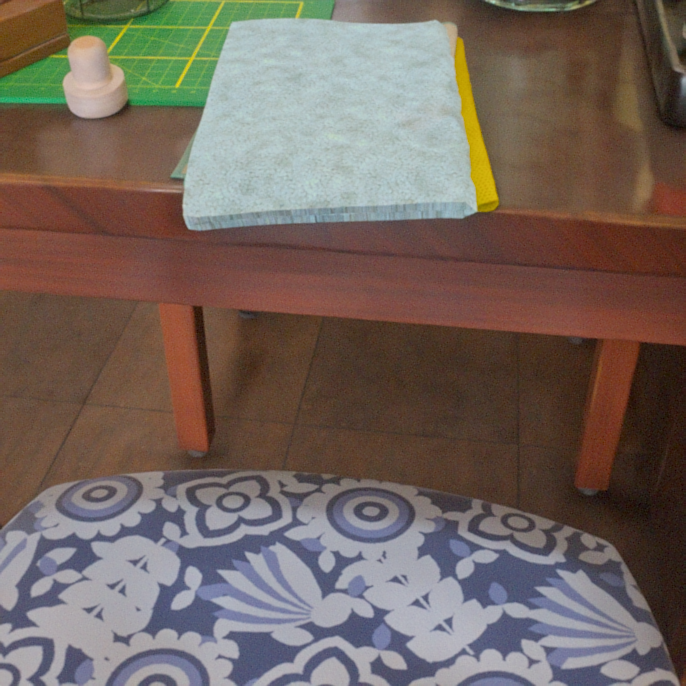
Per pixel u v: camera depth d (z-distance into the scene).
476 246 0.423
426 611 0.509
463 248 0.425
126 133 0.469
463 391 1.405
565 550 0.543
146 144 0.459
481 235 0.420
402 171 0.412
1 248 0.504
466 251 0.426
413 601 0.514
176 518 0.560
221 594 0.517
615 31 0.585
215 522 0.557
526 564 0.533
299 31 0.538
